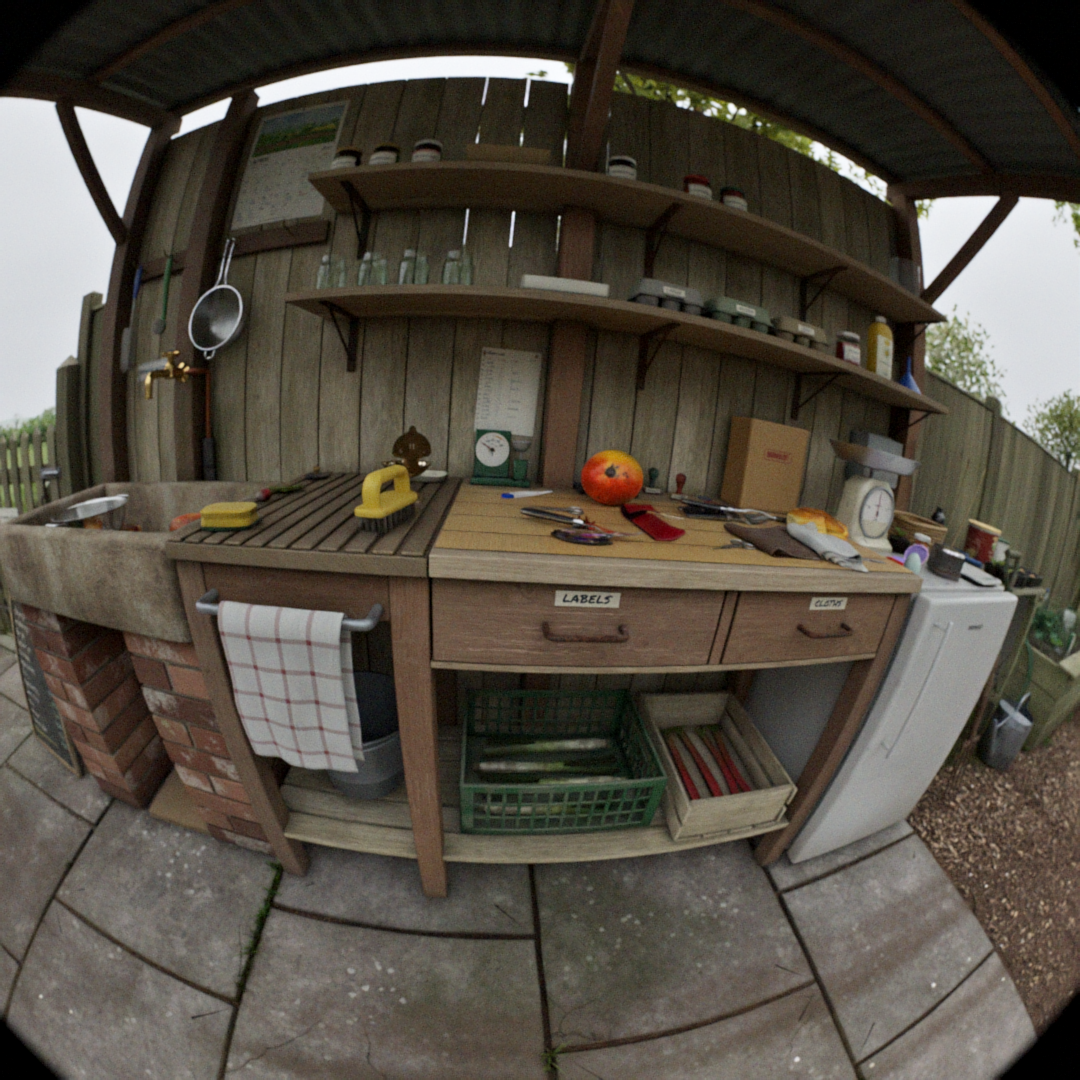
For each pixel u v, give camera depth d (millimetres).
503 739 1130
